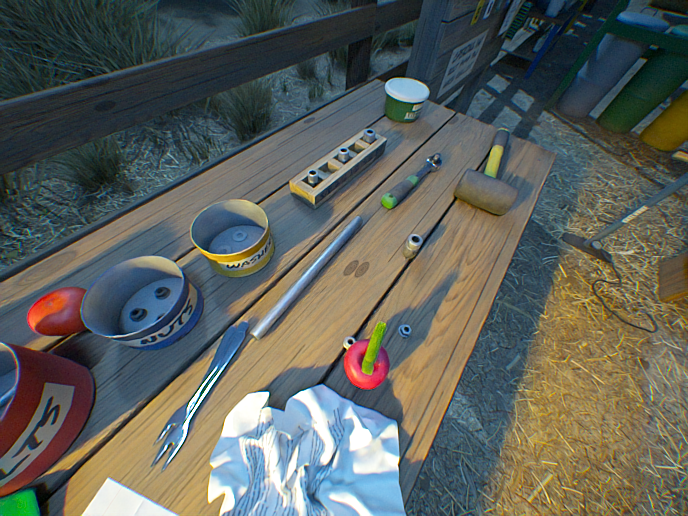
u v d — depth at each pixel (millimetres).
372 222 449
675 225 1850
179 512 231
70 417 243
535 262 1539
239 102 1909
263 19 2830
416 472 262
